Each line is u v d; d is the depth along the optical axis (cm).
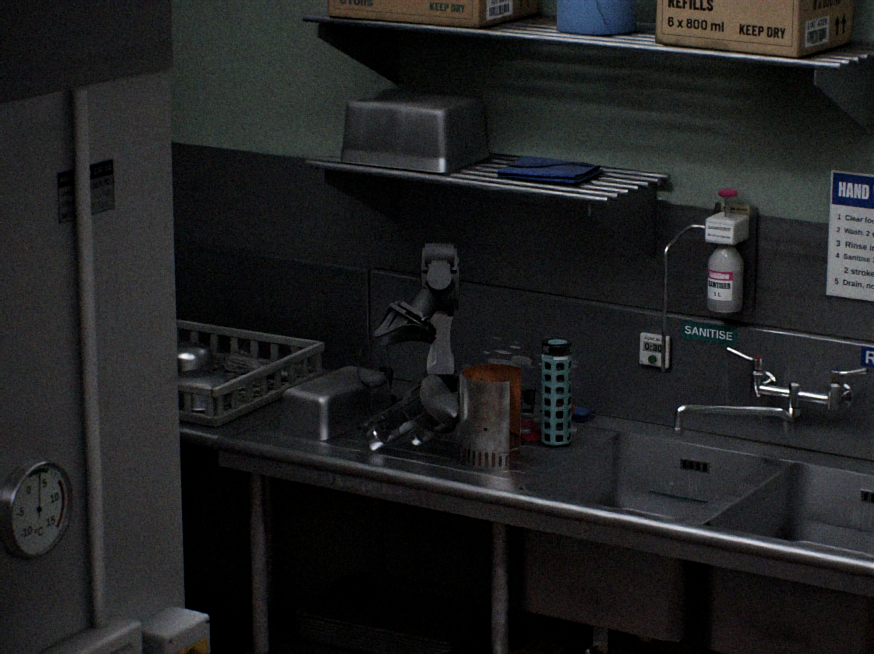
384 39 616.1
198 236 668.2
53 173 269.8
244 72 648.4
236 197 658.9
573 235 609.8
